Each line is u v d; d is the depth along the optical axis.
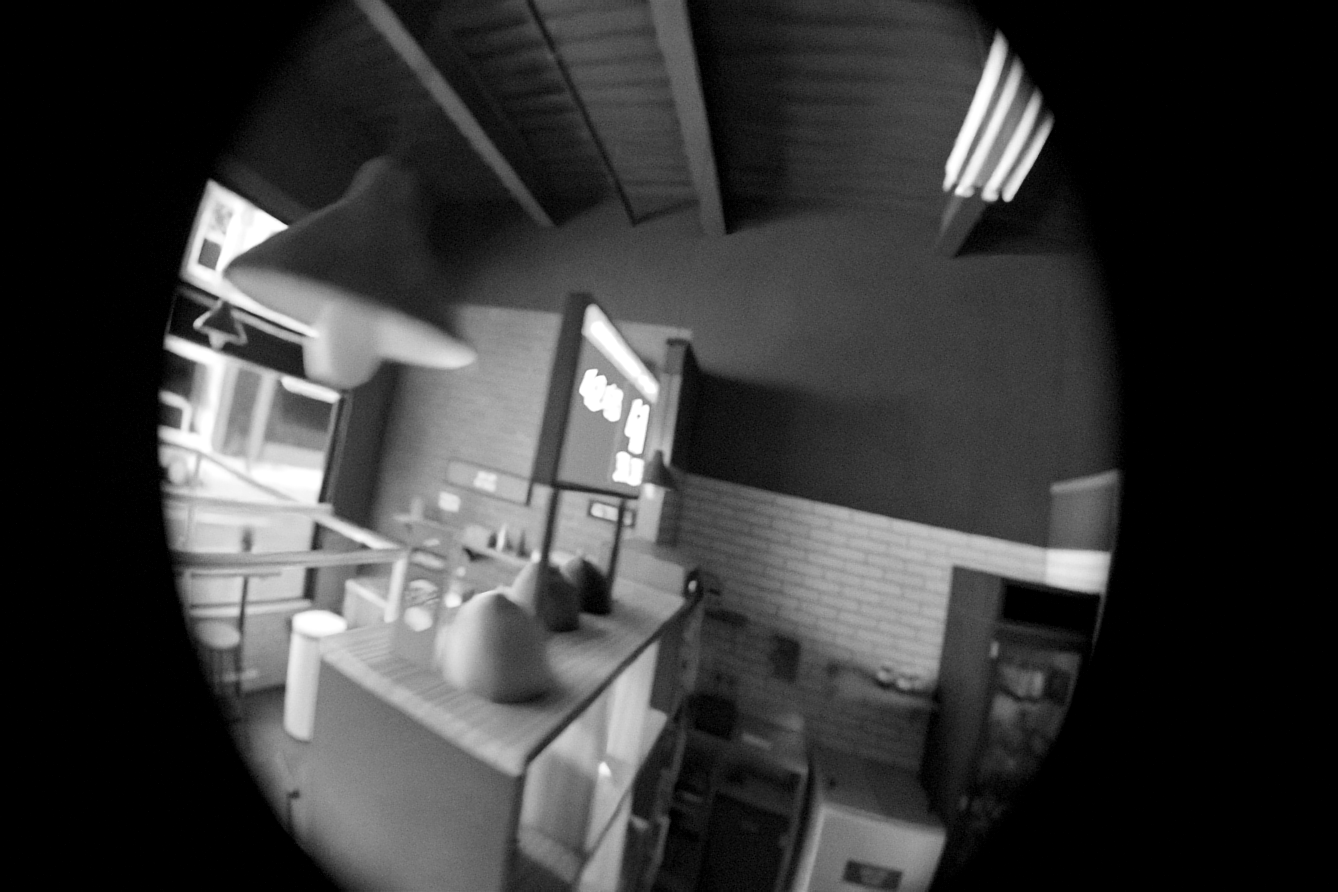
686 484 2.982
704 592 2.702
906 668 2.296
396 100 2.854
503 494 3.374
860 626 2.543
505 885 0.531
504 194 3.781
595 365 1.035
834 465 2.718
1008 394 2.457
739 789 2.299
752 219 3.110
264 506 0.872
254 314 2.663
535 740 0.588
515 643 0.704
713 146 2.711
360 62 2.556
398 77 2.652
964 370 2.557
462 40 2.295
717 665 2.752
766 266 3.030
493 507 3.402
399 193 0.362
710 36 2.017
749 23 1.918
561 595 1.062
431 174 3.682
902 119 2.188
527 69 2.481
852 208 2.906
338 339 0.335
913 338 2.677
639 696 1.310
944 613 2.407
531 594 0.966
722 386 3.001
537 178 3.376
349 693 0.641
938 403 2.580
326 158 2.951
